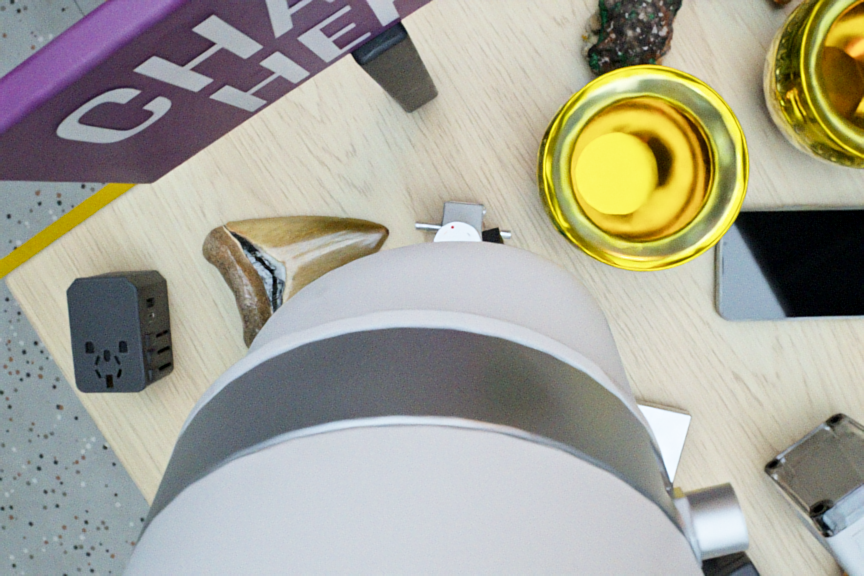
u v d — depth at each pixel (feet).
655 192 1.690
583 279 1.733
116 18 0.618
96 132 0.768
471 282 0.457
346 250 1.721
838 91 1.641
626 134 1.682
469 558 0.235
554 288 0.472
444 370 0.318
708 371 1.742
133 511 5.220
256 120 1.731
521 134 1.701
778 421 1.747
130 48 0.638
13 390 5.163
